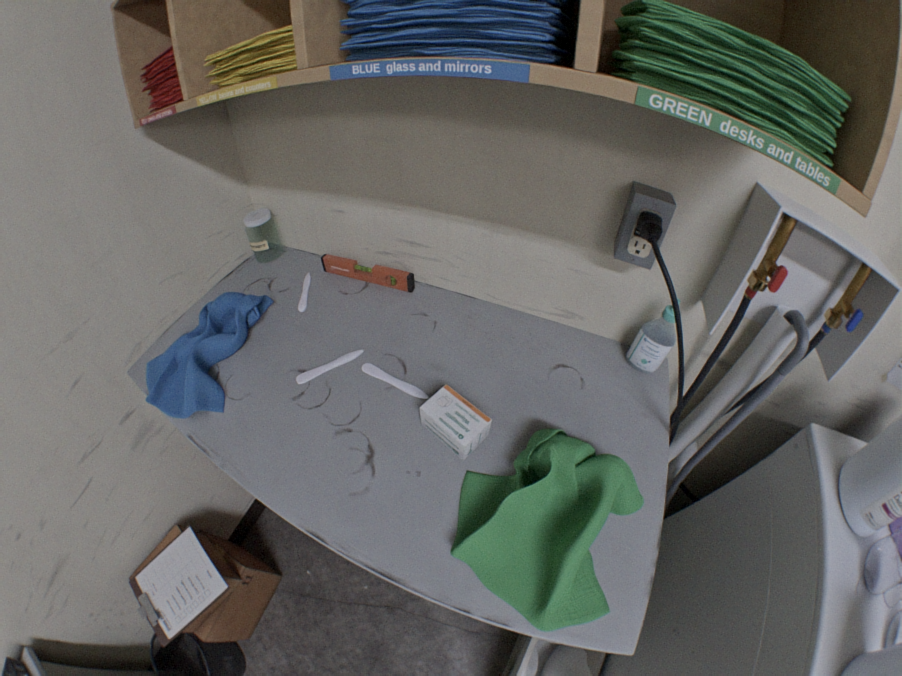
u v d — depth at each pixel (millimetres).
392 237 669
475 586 325
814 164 118
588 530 307
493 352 582
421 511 394
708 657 279
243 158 680
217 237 709
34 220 270
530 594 311
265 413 488
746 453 620
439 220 596
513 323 632
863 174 96
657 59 161
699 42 131
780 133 133
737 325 409
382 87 456
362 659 764
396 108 475
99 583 407
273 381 533
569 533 339
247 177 720
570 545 307
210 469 845
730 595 339
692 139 325
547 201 486
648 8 135
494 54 205
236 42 323
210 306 558
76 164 319
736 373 452
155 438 640
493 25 187
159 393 474
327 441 461
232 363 557
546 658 730
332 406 503
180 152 529
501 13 178
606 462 353
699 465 729
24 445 282
